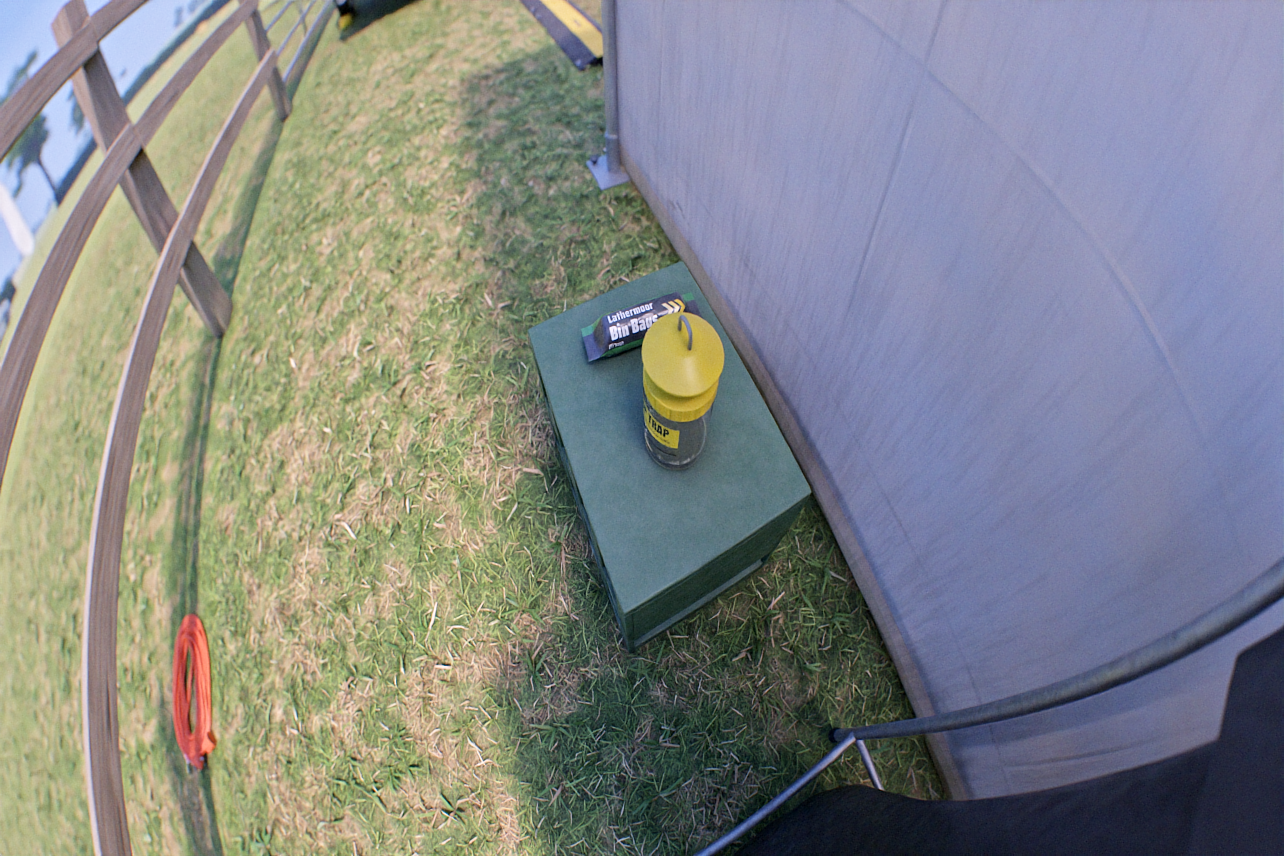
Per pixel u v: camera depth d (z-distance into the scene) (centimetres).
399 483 89.2
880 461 63.3
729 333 100.2
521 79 162.7
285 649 72.5
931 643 60.0
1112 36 13.3
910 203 43.1
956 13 27.0
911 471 56.9
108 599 38.3
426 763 67.0
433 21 219.4
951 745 58.1
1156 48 9.7
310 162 152.6
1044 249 28.3
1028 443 36.1
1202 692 13.7
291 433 94.1
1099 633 28.6
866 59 40.2
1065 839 13.6
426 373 100.8
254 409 94.9
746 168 72.0
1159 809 7.6
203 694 63.8
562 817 65.0
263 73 141.3
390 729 68.8
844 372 65.9
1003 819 21.2
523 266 114.7
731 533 56.4
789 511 59.5
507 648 76.5
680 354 46.6
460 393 96.8
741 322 93.0
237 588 74.7
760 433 62.2
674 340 47.2
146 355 62.6
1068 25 16.8
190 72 76.3
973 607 49.5
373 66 196.0
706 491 58.6
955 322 42.4
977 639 49.5
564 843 63.1
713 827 64.5
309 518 85.0
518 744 69.6
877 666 74.6
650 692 74.1
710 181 84.9
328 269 118.9
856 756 68.1
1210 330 12.4
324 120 171.3
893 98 39.2
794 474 59.7
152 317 65.7
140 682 59.1
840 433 71.5
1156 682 20.2
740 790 67.0
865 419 64.1
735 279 89.4
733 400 64.3
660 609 60.9
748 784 67.3
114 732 30.1
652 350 48.0
